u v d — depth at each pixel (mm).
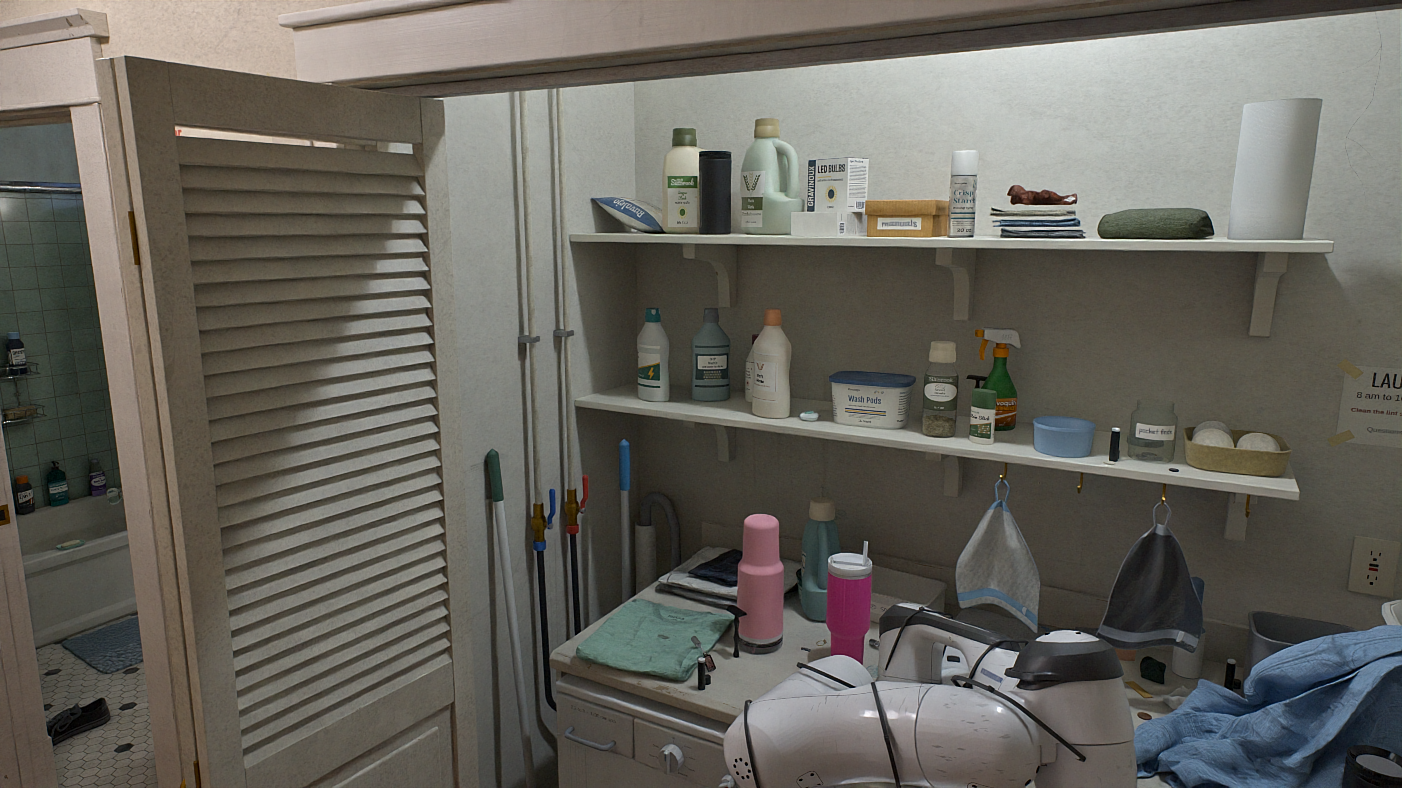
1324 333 1704
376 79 1473
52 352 4413
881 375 2010
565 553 2283
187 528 1231
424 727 1635
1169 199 1791
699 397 2218
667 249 2388
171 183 1166
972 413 1814
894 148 2043
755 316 2291
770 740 1022
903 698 997
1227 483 1559
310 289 1352
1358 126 1629
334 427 1412
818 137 2128
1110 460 1685
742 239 1941
